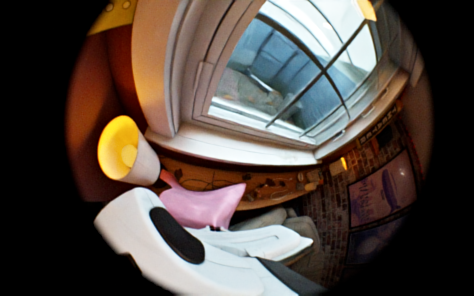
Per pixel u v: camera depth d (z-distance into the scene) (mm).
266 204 521
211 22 98
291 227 482
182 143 252
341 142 422
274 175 695
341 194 608
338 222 400
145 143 148
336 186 725
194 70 169
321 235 444
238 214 790
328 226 472
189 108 251
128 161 95
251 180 590
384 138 280
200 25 97
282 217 606
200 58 151
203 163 496
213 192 287
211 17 89
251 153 360
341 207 508
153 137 203
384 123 230
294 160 454
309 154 559
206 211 135
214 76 196
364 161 509
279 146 457
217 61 168
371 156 439
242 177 572
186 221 100
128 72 72
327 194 779
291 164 429
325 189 841
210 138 313
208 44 132
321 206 758
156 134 213
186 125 290
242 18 103
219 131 346
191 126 299
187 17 56
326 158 713
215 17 91
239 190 312
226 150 319
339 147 443
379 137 335
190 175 429
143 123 201
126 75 73
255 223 514
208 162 476
